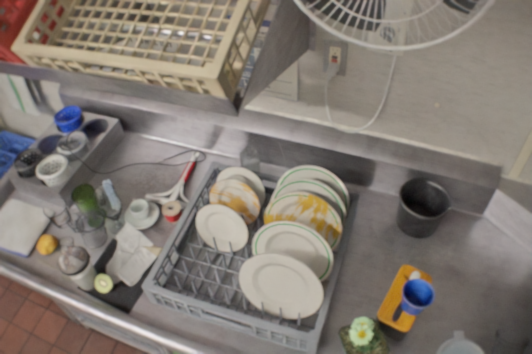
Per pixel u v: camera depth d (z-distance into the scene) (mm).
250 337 1164
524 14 931
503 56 1034
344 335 1069
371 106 1314
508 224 1318
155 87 806
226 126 1506
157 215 1420
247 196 1336
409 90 1222
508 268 1266
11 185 1515
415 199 1416
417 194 1398
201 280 1284
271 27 877
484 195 1326
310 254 1182
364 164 1415
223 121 1509
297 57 1132
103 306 1170
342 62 1223
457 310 1188
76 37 1027
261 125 1477
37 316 2108
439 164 1335
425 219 1251
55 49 805
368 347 1021
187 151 1637
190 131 1590
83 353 1982
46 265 1321
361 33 1140
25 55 847
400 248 1334
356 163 1424
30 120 2056
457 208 1411
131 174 1573
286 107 1437
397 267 1291
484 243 1331
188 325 1190
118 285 1275
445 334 1143
